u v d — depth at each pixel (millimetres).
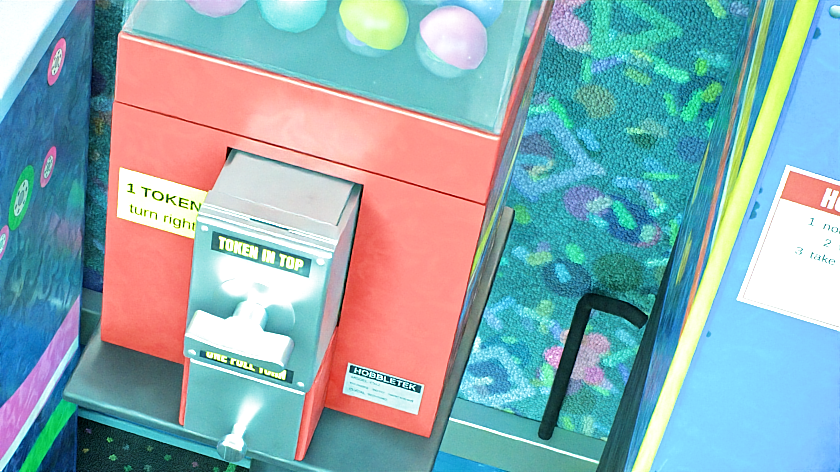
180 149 1402
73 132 1838
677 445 1374
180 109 1375
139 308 1534
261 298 1370
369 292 1447
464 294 1422
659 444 1379
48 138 1760
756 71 1316
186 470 2437
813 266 1222
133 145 1413
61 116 1780
